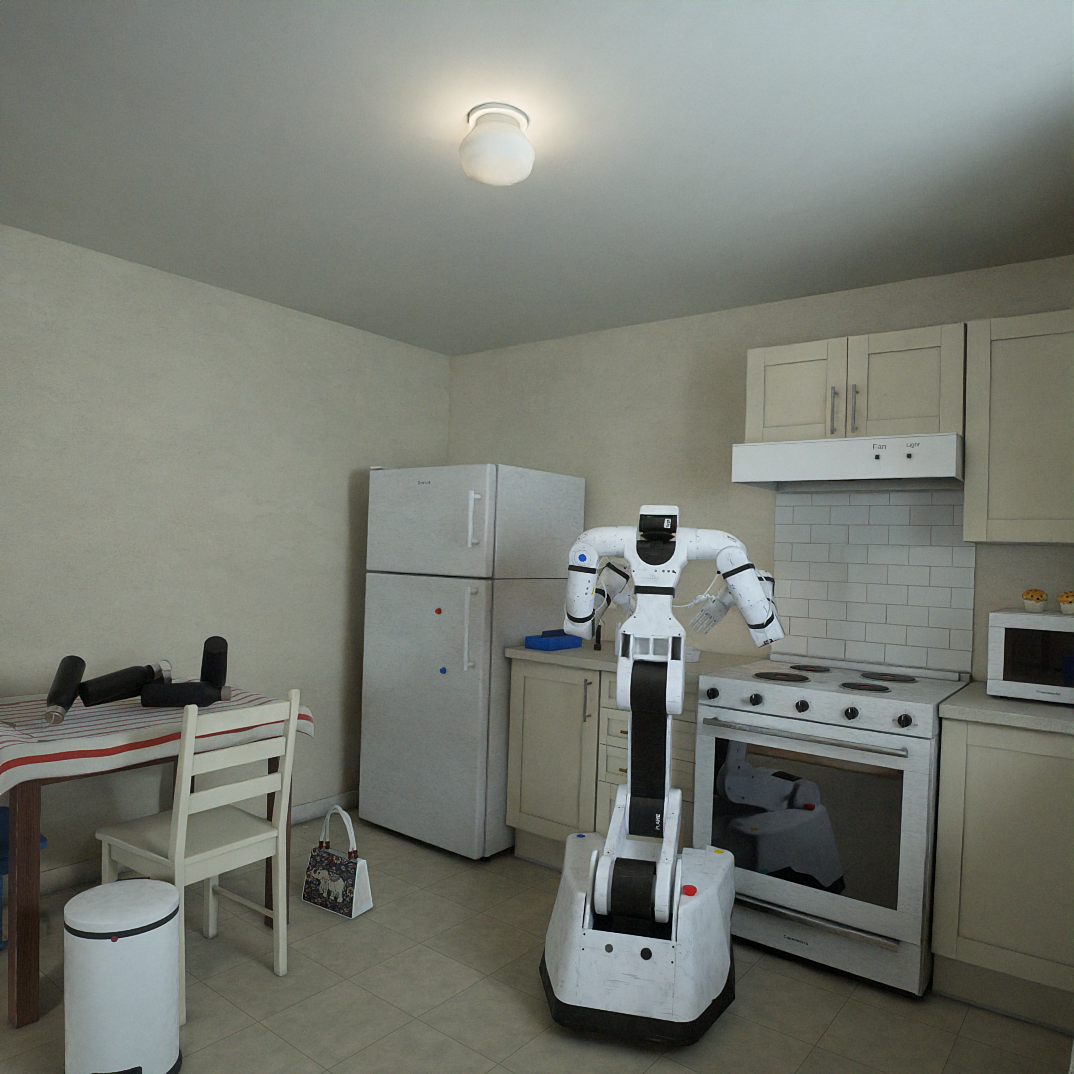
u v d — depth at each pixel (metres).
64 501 2.866
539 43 1.648
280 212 2.552
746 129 1.958
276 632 3.594
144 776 3.120
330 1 1.530
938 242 2.598
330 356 3.798
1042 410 2.407
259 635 3.525
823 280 3.011
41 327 2.787
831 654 3.096
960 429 2.544
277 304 3.555
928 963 2.352
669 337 3.592
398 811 3.516
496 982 2.379
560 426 3.958
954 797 2.299
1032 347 2.427
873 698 2.374
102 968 1.772
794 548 3.200
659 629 2.415
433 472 3.438
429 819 3.395
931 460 2.495
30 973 2.046
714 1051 2.065
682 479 3.532
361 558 3.976
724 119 1.917
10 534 2.726
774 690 2.565
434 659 3.402
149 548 3.123
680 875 2.149
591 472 3.835
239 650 3.447
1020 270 2.730
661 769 2.441
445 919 2.782
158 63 1.743
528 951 2.576
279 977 2.353
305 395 3.691
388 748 3.567
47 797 2.833
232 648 3.420
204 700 2.525
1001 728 2.230
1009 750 2.222
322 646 3.798
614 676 3.039
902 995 2.348
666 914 2.092
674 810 2.428
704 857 2.458
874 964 2.346
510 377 4.169
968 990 2.310
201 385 3.281
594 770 3.083
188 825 2.370
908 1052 2.068
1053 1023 2.171
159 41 1.662
